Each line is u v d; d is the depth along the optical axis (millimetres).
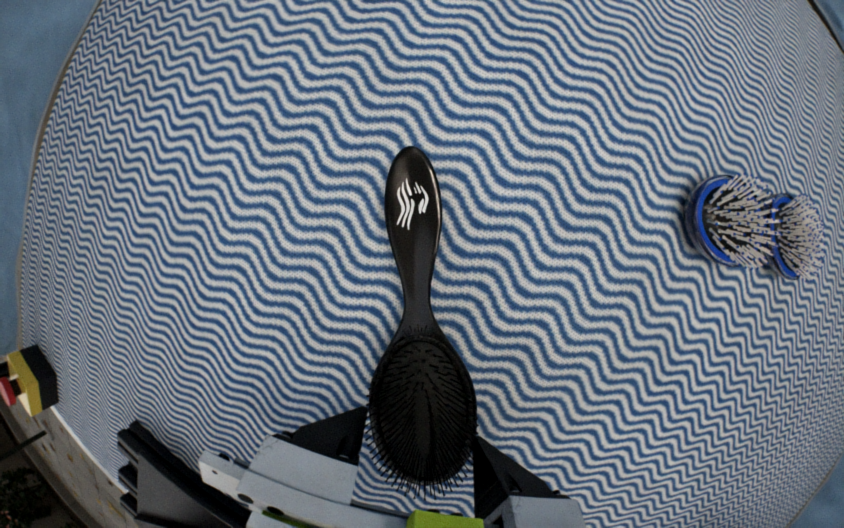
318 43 165
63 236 203
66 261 206
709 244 142
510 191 168
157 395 210
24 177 192
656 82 150
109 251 197
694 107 149
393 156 171
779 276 154
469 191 170
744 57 135
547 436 185
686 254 162
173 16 168
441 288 178
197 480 212
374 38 162
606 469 185
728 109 145
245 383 197
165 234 189
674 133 153
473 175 169
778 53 127
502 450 188
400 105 167
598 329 173
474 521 90
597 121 158
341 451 121
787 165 142
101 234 196
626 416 179
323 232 179
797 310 155
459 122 166
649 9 142
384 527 87
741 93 141
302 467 102
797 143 137
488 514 123
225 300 190
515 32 155
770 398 166
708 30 137
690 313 166
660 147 156
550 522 103
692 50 142
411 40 161
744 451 175
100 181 190
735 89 141
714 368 169
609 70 153
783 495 177
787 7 113
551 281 172
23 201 200
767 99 137
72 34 165
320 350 189
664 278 166
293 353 191
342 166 174
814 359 156
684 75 146
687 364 171
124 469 208
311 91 169
